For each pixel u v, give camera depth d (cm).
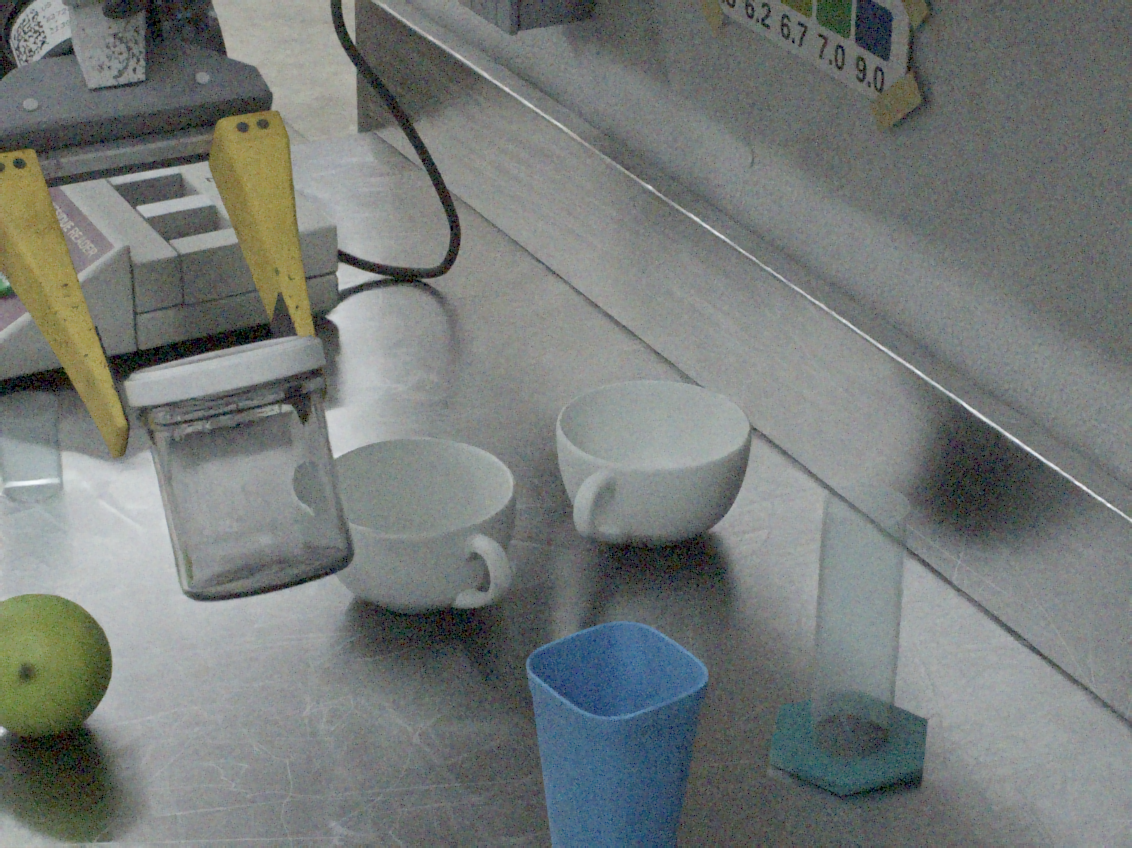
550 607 131.0
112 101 96.8
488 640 128.2
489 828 114.5
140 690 124.0
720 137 149.7
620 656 111.1
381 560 126.0
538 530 137.8
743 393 148.2
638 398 140.0
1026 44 122.3
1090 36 117.9
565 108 164.6
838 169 139.3
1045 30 120.8
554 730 106.9
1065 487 122.5
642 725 104.9
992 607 130.1
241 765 118.6
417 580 126.5
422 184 179.8
